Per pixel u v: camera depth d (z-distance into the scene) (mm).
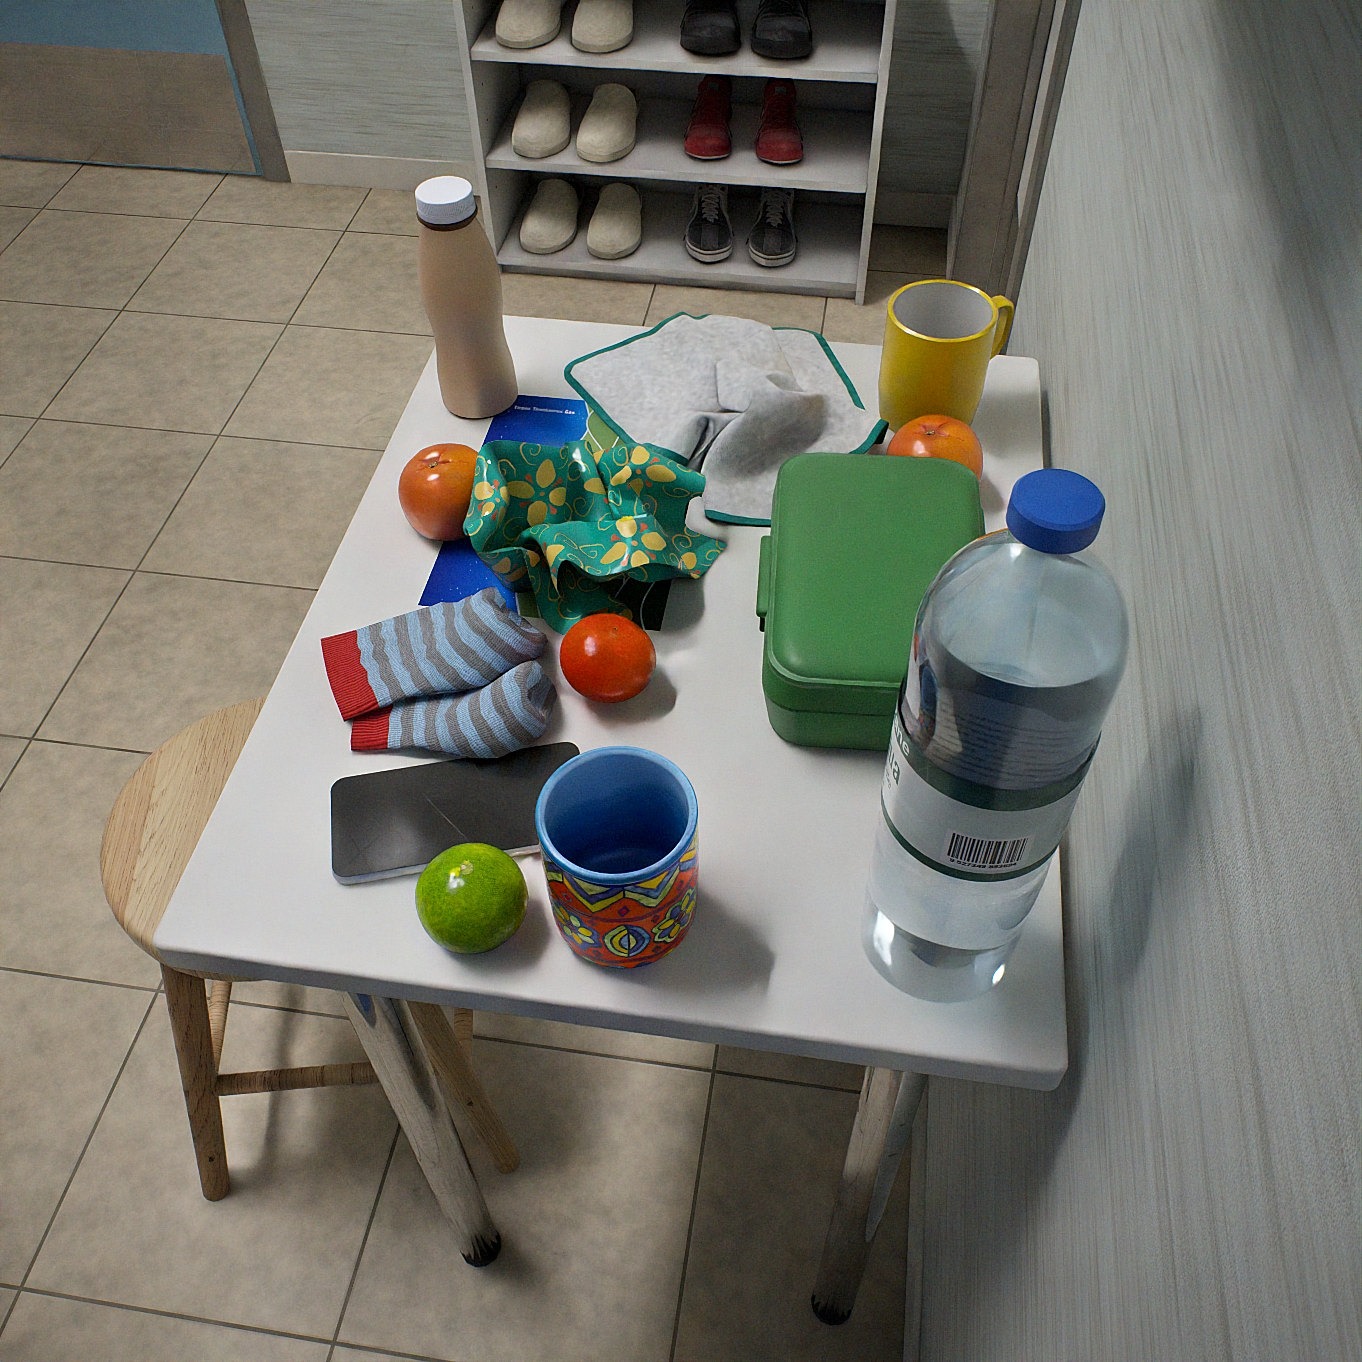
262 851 739
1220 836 483
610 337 1066
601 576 798
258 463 2109
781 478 841
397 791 754
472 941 666
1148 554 644
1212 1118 458
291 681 823
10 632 1866
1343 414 408
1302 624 423
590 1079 1413
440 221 877
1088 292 902
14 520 2025
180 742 1160
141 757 1713
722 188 2430
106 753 1719
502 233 2447
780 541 799
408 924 706
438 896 663
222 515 2027
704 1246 1297
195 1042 1156
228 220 2613
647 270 2399
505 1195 1333
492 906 663
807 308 2383
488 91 2265
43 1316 1262
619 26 2110
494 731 754
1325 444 421
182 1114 1393
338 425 2172
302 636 849
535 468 857
